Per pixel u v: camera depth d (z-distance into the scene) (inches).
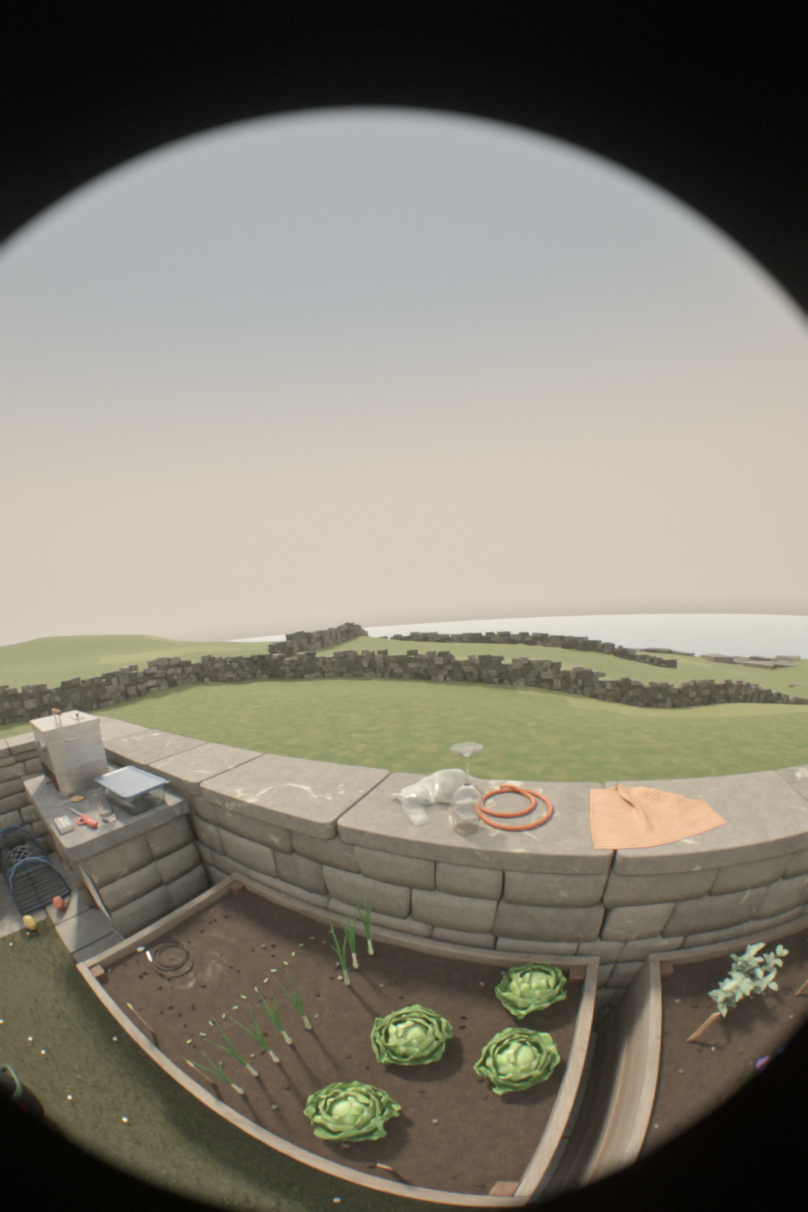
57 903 46.69
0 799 57.50
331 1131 9.39
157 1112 11.05
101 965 24.18
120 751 64.78
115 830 39.05
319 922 39.63
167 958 29.46
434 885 33.83
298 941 35.87
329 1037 21.27
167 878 46.06
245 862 47.78
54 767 45.17
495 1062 14.80
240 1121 9.07
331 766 55.62
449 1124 9.87
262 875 46.36
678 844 21.95
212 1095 11.36
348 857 38.23
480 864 30.43
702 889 19.55
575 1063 12.36
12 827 57.05
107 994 19.62
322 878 40.88
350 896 38.97
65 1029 18.33
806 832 12.30
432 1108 12.02
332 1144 8.20
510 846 29.72
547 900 27.71
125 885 39.13
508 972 25.64
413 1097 13.52
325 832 38.35
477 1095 12.64
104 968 24.26
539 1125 7.21
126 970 25.39
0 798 57.55
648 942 22.27
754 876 16.20
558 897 27.20
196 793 50.44
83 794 48.78
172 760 60.01
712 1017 7.69
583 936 26.04
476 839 31.95
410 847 33.76
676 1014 12.35
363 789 46.47
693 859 19.94
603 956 24.83
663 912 21.75
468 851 30.88
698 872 19.99
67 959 34.44
